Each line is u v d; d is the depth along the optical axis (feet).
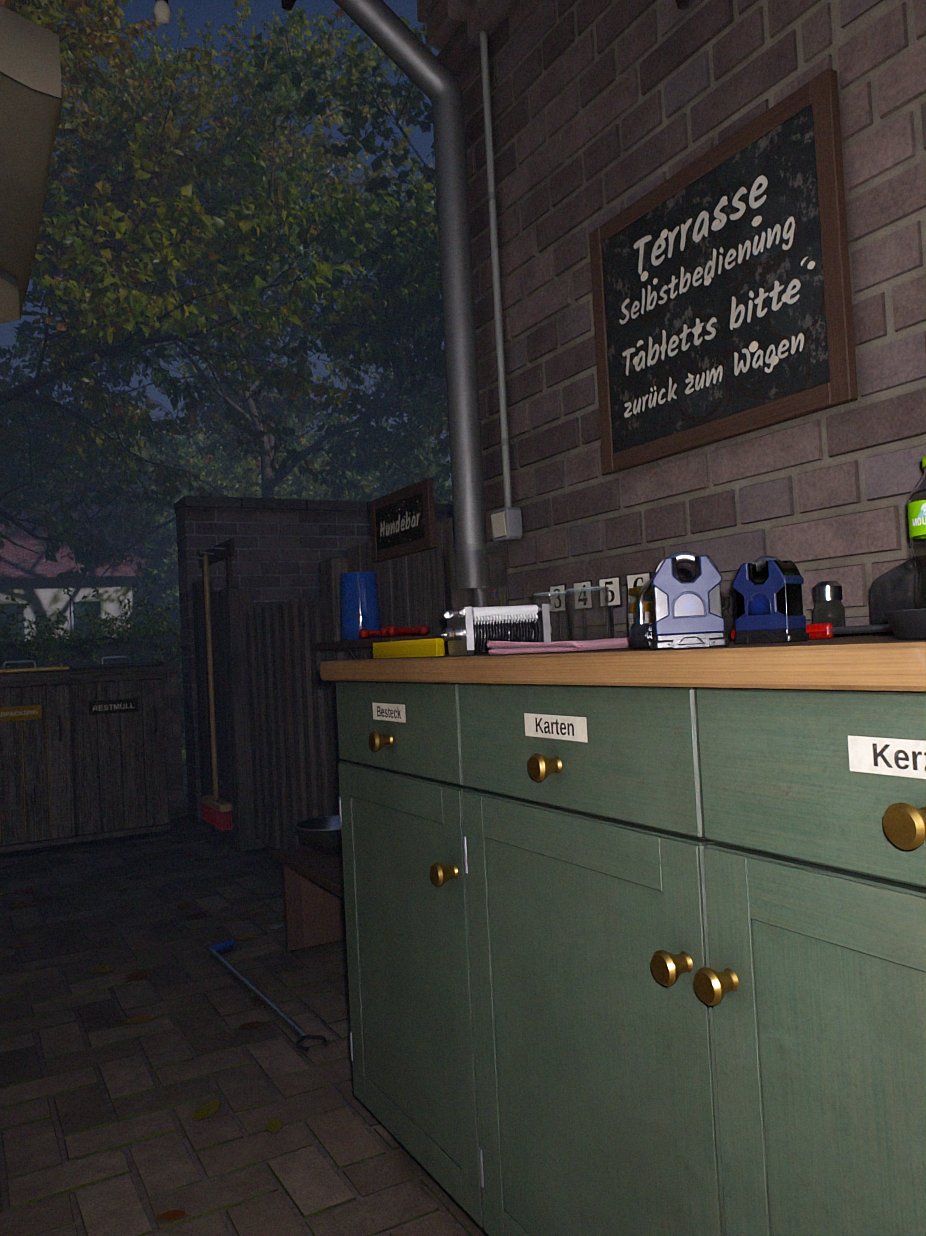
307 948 9.528
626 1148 3.311
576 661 3.345
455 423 7.459
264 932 10.206
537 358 7.025
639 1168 3.250
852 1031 2.452
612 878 3.334
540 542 7.034
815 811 2.536
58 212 44.583
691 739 2.954
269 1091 6.446
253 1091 6.457
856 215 4.535
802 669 2.457
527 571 7.215
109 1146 5.806
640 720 3.171
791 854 2.613
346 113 51.031
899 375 4.359
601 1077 3.428
